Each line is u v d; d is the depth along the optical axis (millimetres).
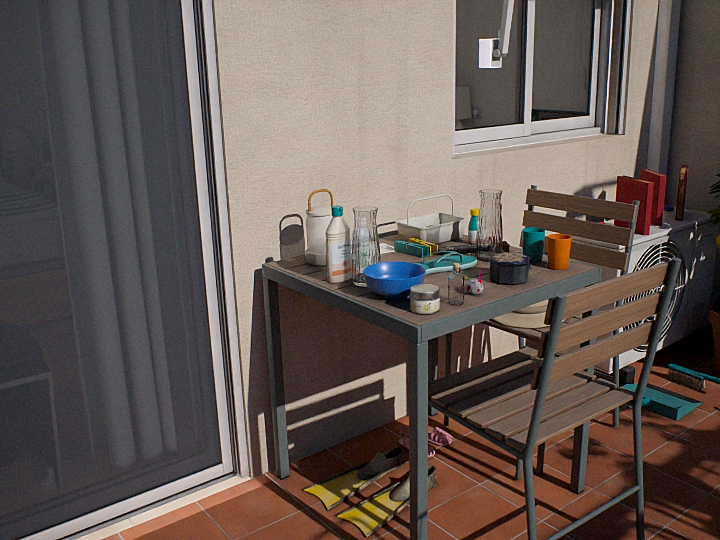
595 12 3143
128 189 1965
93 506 2097
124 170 1947
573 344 1580
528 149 2841
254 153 2098
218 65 1974
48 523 2022
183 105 2010
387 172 2422
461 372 1999
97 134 1882
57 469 2006
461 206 2675
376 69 2304
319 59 2165
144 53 1912
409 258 2157
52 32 1760
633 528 2036
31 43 1736
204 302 2183
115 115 1900
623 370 2854
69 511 2054
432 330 1641
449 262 2055
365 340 2522
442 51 2458
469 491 2240
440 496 2219
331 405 2489
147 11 1893
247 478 2342
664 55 3211
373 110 2331
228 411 2309
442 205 2614
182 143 2032
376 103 2332
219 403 2282
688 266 3030
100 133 1886
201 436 2277
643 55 3192
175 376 2175
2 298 1821
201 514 2159
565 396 1855
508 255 1910
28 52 1737
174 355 2158
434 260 2075
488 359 2964
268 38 2047
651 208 2769
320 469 2384
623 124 3226
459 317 1689
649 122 3332
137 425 2131
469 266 2036
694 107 3248
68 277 1914
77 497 2060
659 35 3210
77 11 1785
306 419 2433
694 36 3182
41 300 1883
